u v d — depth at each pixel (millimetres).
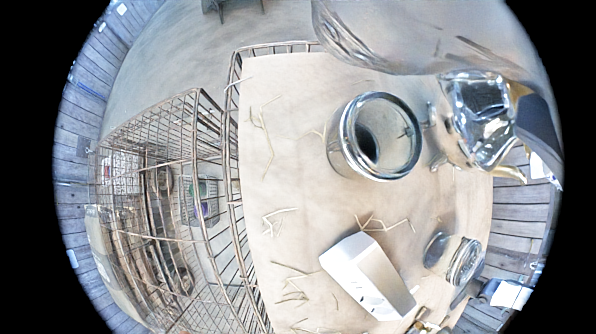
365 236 198
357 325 216
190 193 826
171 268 855
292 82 248
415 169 254
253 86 242
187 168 945
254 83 243
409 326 222
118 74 907
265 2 1163
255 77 244
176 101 990
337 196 237
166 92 986
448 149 170
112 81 838
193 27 1067
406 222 244
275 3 1169
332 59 259
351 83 257
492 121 92
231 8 1126
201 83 1022
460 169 180
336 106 250
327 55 259
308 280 221
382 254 172
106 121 852
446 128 157
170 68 1006
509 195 613
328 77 254
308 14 1175
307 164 238
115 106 889
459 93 124
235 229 233
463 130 130
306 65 253
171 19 1060
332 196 237
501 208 707
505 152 93
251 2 1152
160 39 1020
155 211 894
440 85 161
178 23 1060
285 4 1175
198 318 810
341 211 236
